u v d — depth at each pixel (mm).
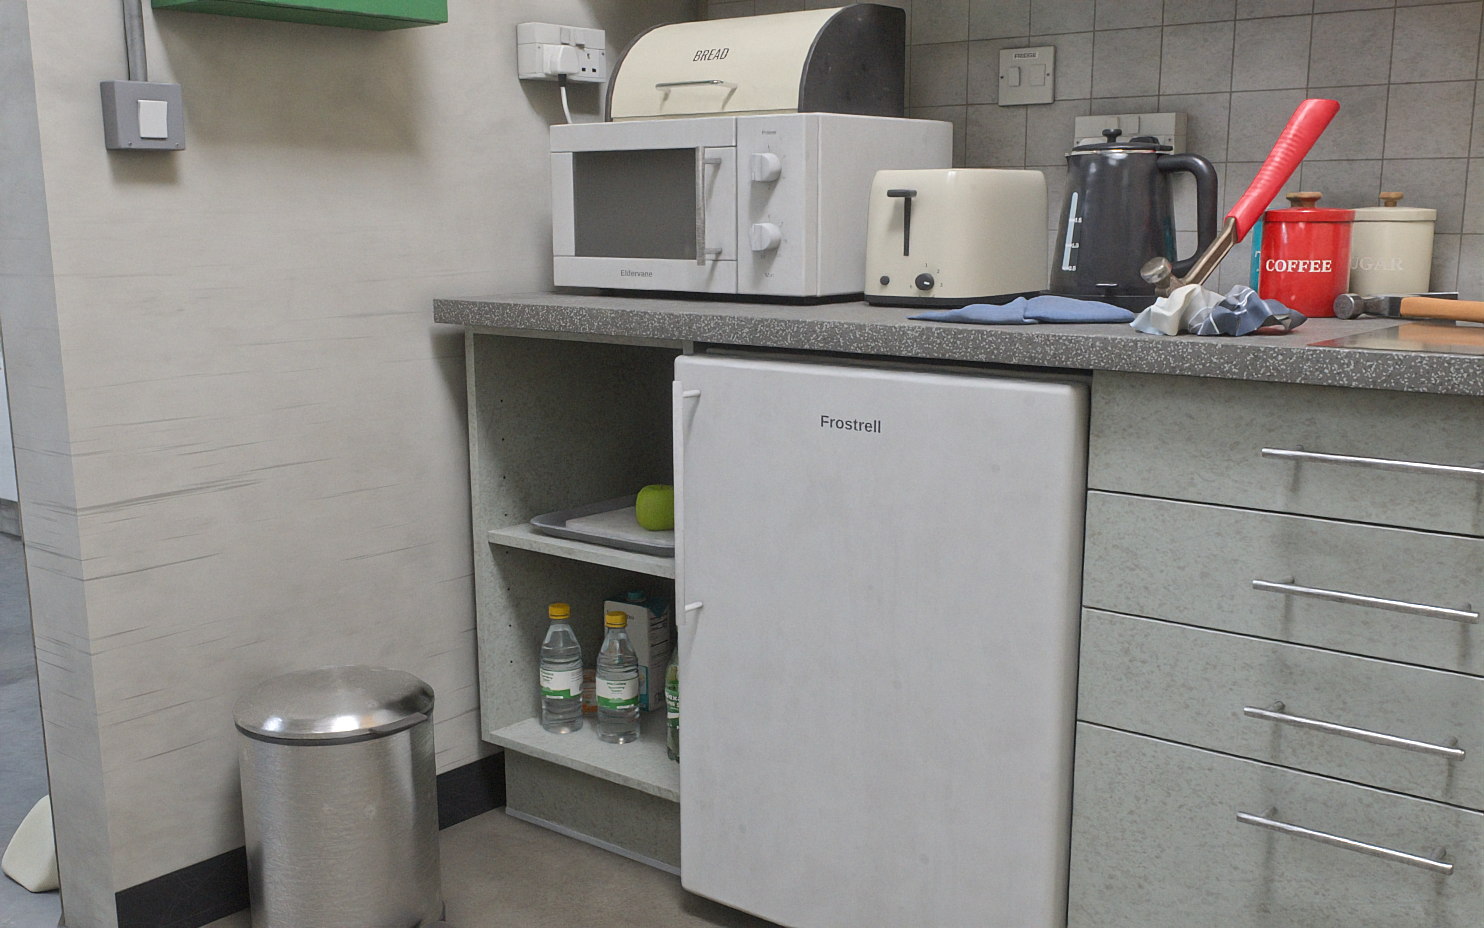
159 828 1983
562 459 2392
